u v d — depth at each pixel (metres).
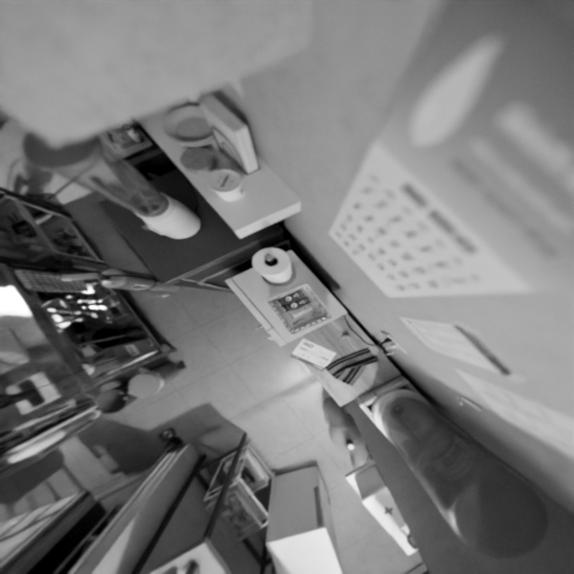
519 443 0.473
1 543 1.336
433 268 0.278
